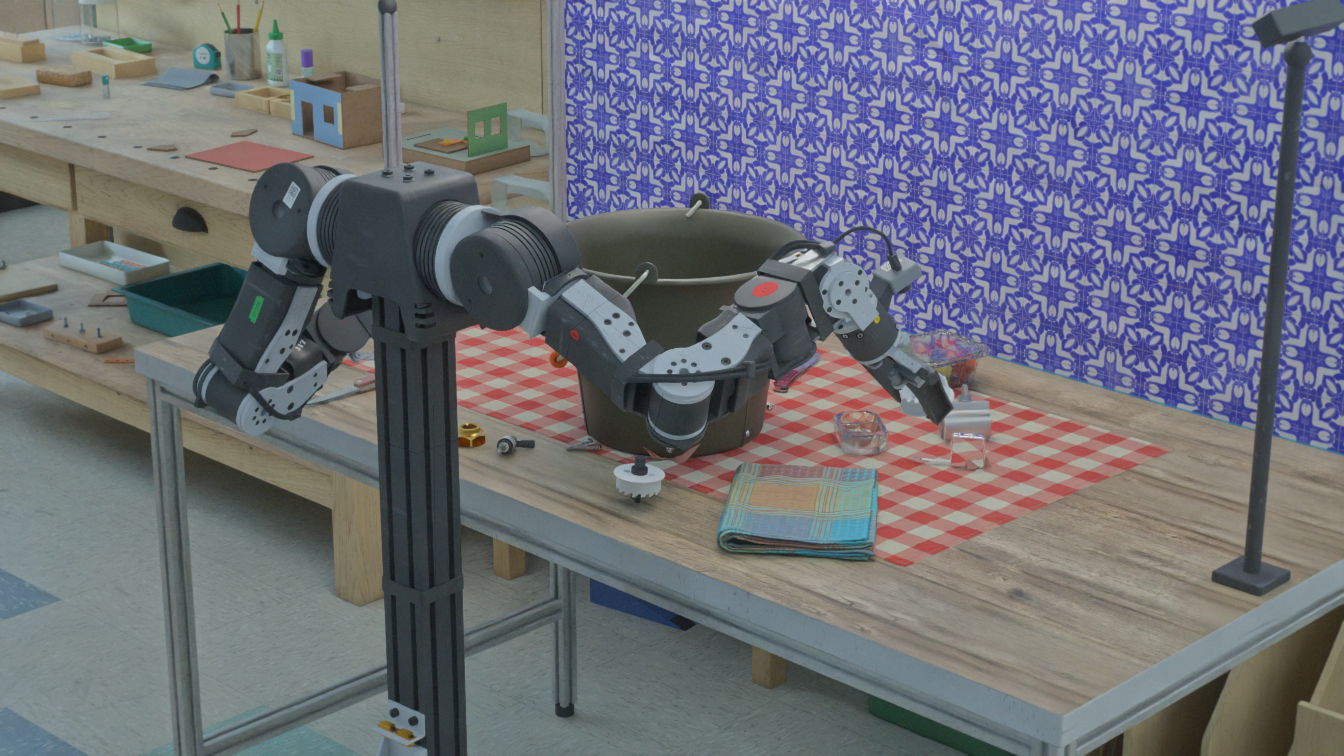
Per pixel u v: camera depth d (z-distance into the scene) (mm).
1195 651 2359
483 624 3800
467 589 4449
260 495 4889
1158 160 2925
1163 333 2979
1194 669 2366
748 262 2953
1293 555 2557
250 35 5082
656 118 3529
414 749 2589
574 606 3910
